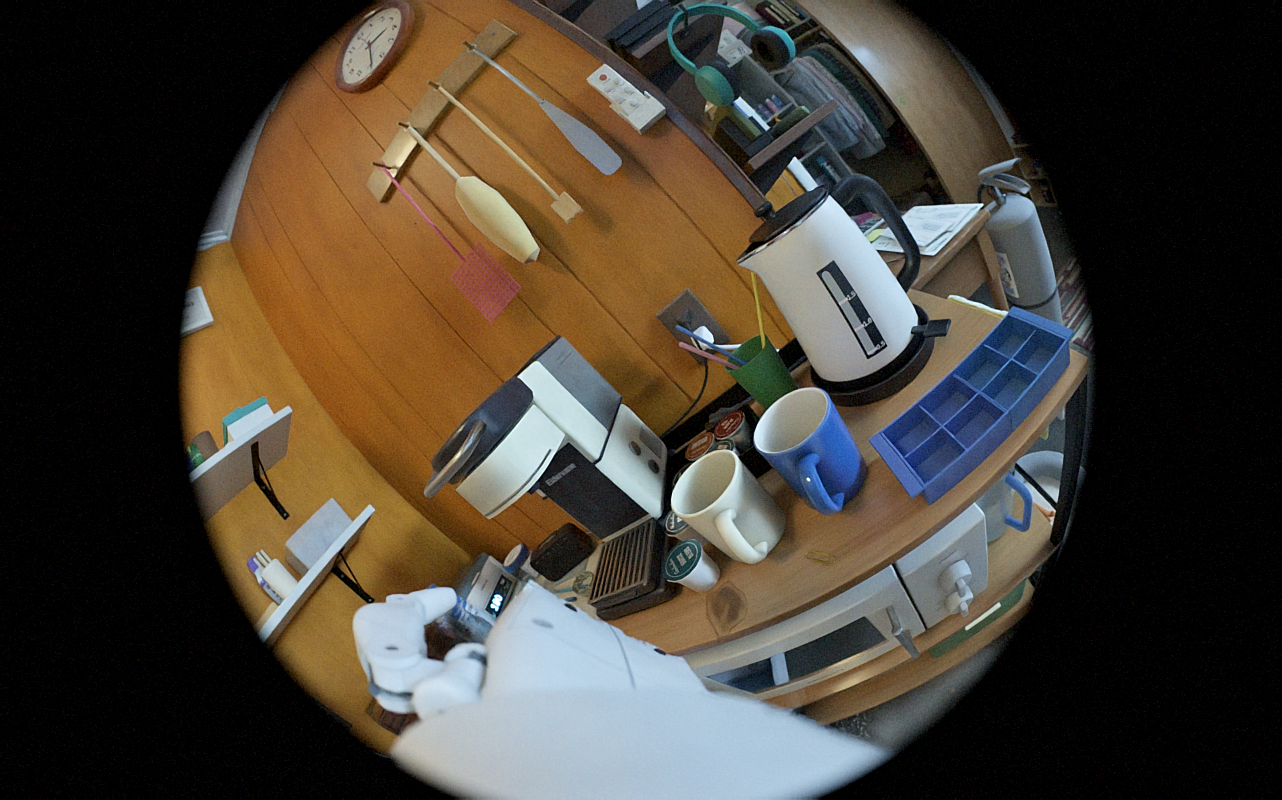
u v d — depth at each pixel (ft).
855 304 0.980
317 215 1.764
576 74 1.367
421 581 2.321
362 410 2.383
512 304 1.898
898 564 0.840
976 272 1.575
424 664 0.183
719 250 1.671
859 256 0.947
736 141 1.581
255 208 1.746
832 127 4.883
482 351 2.033
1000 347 0.696
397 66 1.317
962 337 0.882
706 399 1.988
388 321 2.033
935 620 0.920
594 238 1.716
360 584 1.851
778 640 0.956
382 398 2.295
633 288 1.795
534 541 2.651
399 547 2.369
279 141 1.486
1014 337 0.656
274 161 1.563
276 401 2.021
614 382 2.011
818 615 0.927
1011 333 0.668
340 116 1.448
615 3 1.628
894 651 1.025
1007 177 1.390
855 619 0.889
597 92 1.406
